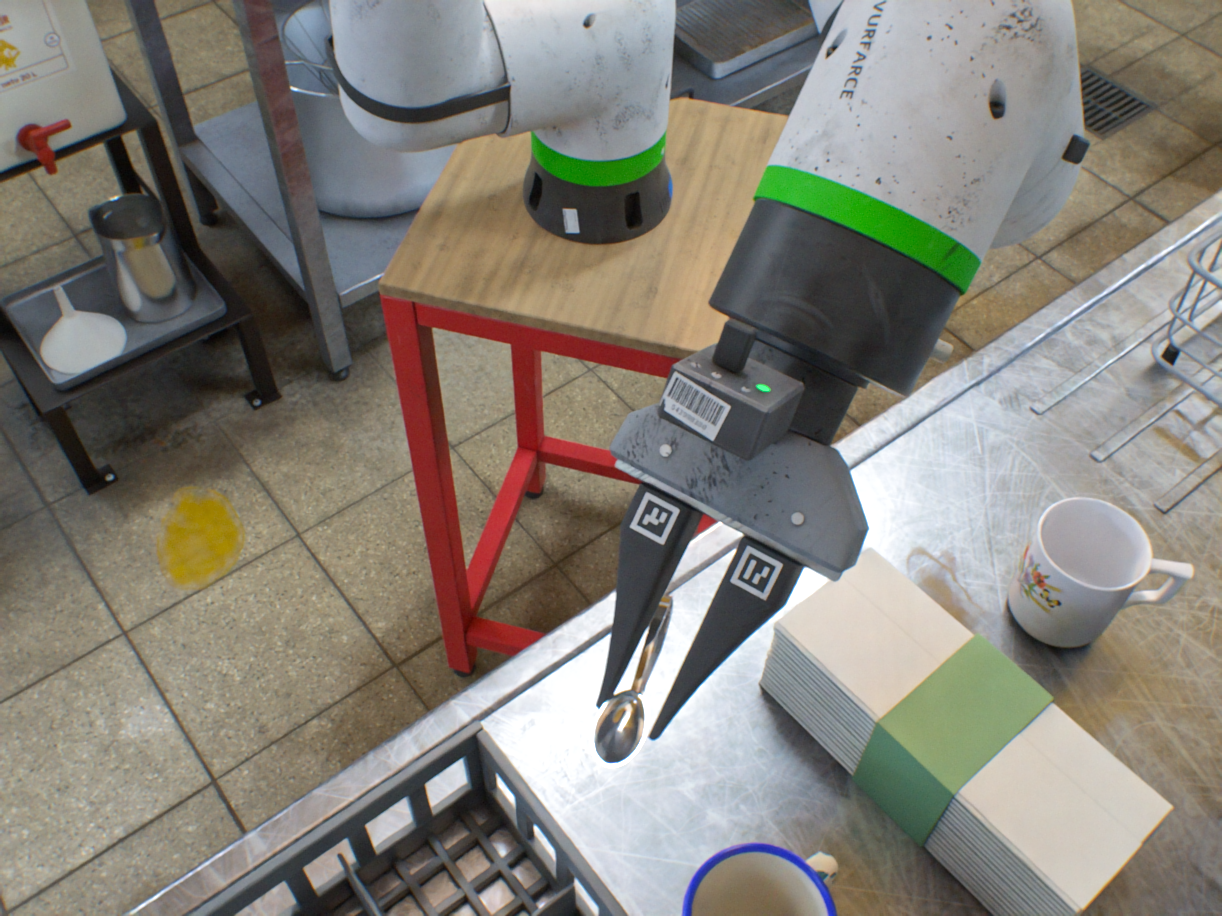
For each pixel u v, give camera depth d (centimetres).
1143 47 283.4
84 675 177.9
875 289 48.7
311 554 191.8
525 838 72.4
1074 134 56.4
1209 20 291.2
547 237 120.2
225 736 172.4
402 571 190.1
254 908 72.5
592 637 84.0
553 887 72.6
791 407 46.4
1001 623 85.7
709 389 44.3
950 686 73.0
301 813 75.8
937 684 73.1
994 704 72.4
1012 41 47.1
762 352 52.1
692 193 124.8
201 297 197.9
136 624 183.3
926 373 218.2
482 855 74.7
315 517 196.1
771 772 78.4
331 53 100.4
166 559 190.6
